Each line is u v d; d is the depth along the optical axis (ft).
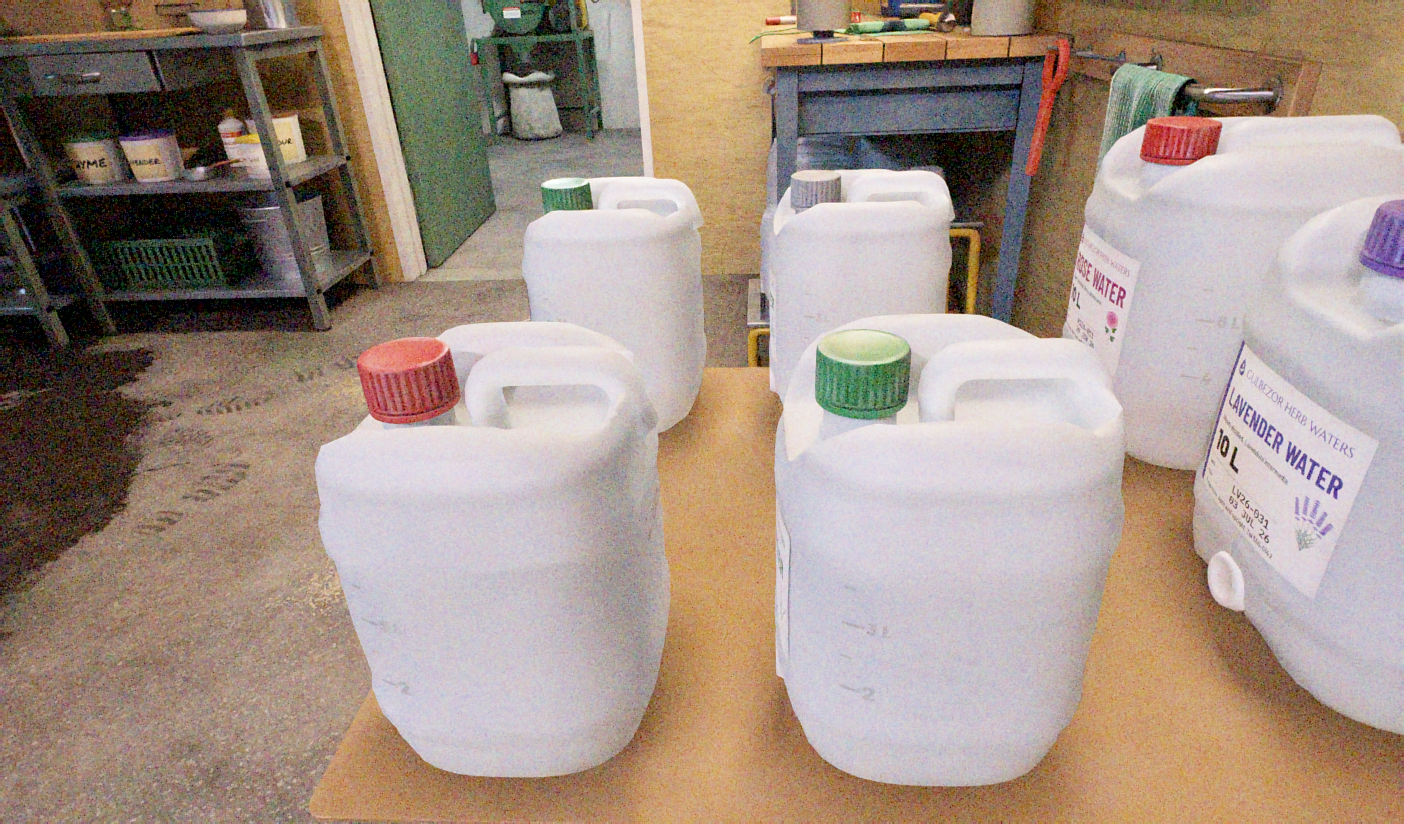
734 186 8.999
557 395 1.497
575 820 1.433
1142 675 1.668
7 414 7.011
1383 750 1.488
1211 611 1.822
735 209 9.124
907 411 1.415
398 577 1.200
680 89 8.538
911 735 1.303
